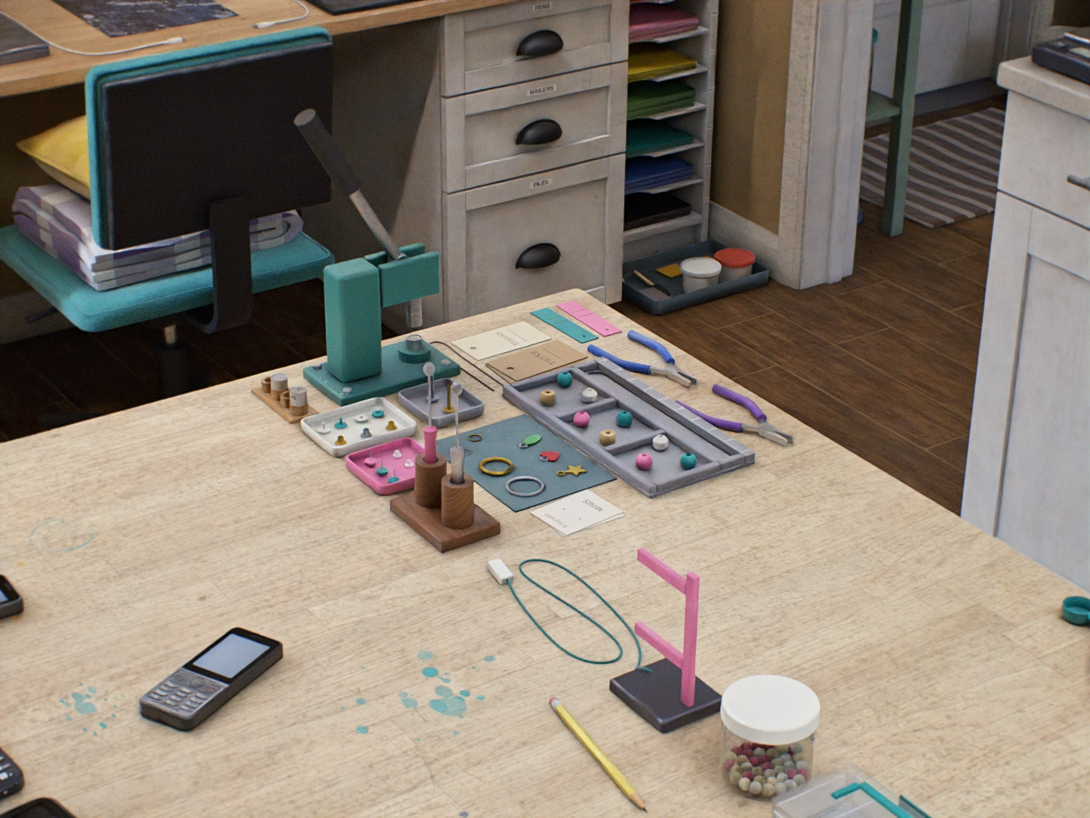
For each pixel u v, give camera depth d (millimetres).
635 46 4597
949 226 4839
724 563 1813
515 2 3883
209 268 3449
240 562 1806
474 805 1519
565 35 3986
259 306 4420
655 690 1625
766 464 1967
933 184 5057
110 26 3612
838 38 4301
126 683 1648
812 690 1648
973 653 1696
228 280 3332
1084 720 1617
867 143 5290
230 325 3390
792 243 4489
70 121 3507
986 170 5140
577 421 2013
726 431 2024
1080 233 2969
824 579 1791
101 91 3104
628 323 2235
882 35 5452
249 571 1794
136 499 1899
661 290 4467
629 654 1690
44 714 1611
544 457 1970
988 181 5077
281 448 1986
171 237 3268
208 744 1579
